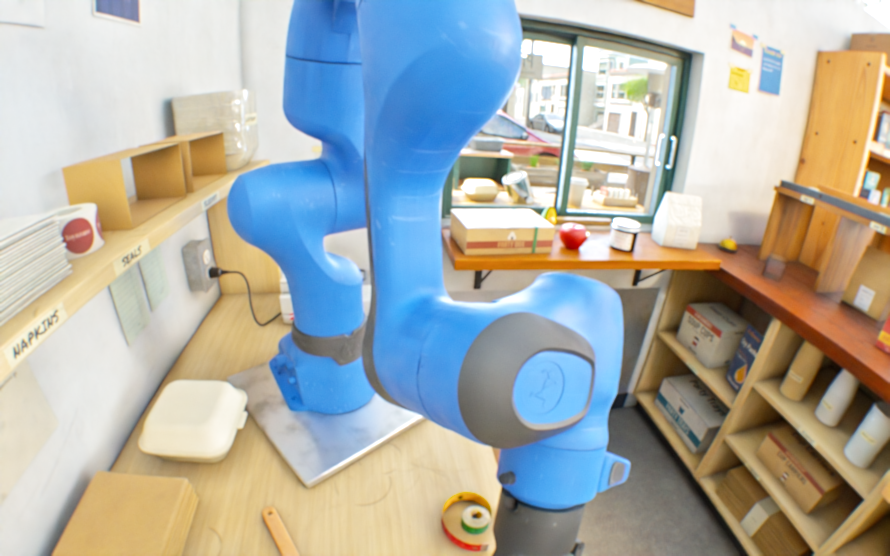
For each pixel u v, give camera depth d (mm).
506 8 213
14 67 298
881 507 666
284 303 871
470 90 229
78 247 328
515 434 230
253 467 535
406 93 229
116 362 548
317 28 368
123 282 575
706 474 1365
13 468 304
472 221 1211
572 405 248
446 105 235
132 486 419
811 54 1206
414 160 285
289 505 484
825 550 750
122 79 524
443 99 231
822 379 1127
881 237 1702
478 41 208
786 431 1092
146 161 521
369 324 341
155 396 647
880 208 995
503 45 217
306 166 497
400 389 293
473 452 587
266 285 1030
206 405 539
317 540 440
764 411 1241
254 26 1051
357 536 451
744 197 1492
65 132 410
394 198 307
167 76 672
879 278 922
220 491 489
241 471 526
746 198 1495
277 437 577
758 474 1075
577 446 280
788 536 940
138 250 375
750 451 1174
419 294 335
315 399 626
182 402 539
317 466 534
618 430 1799
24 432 332
